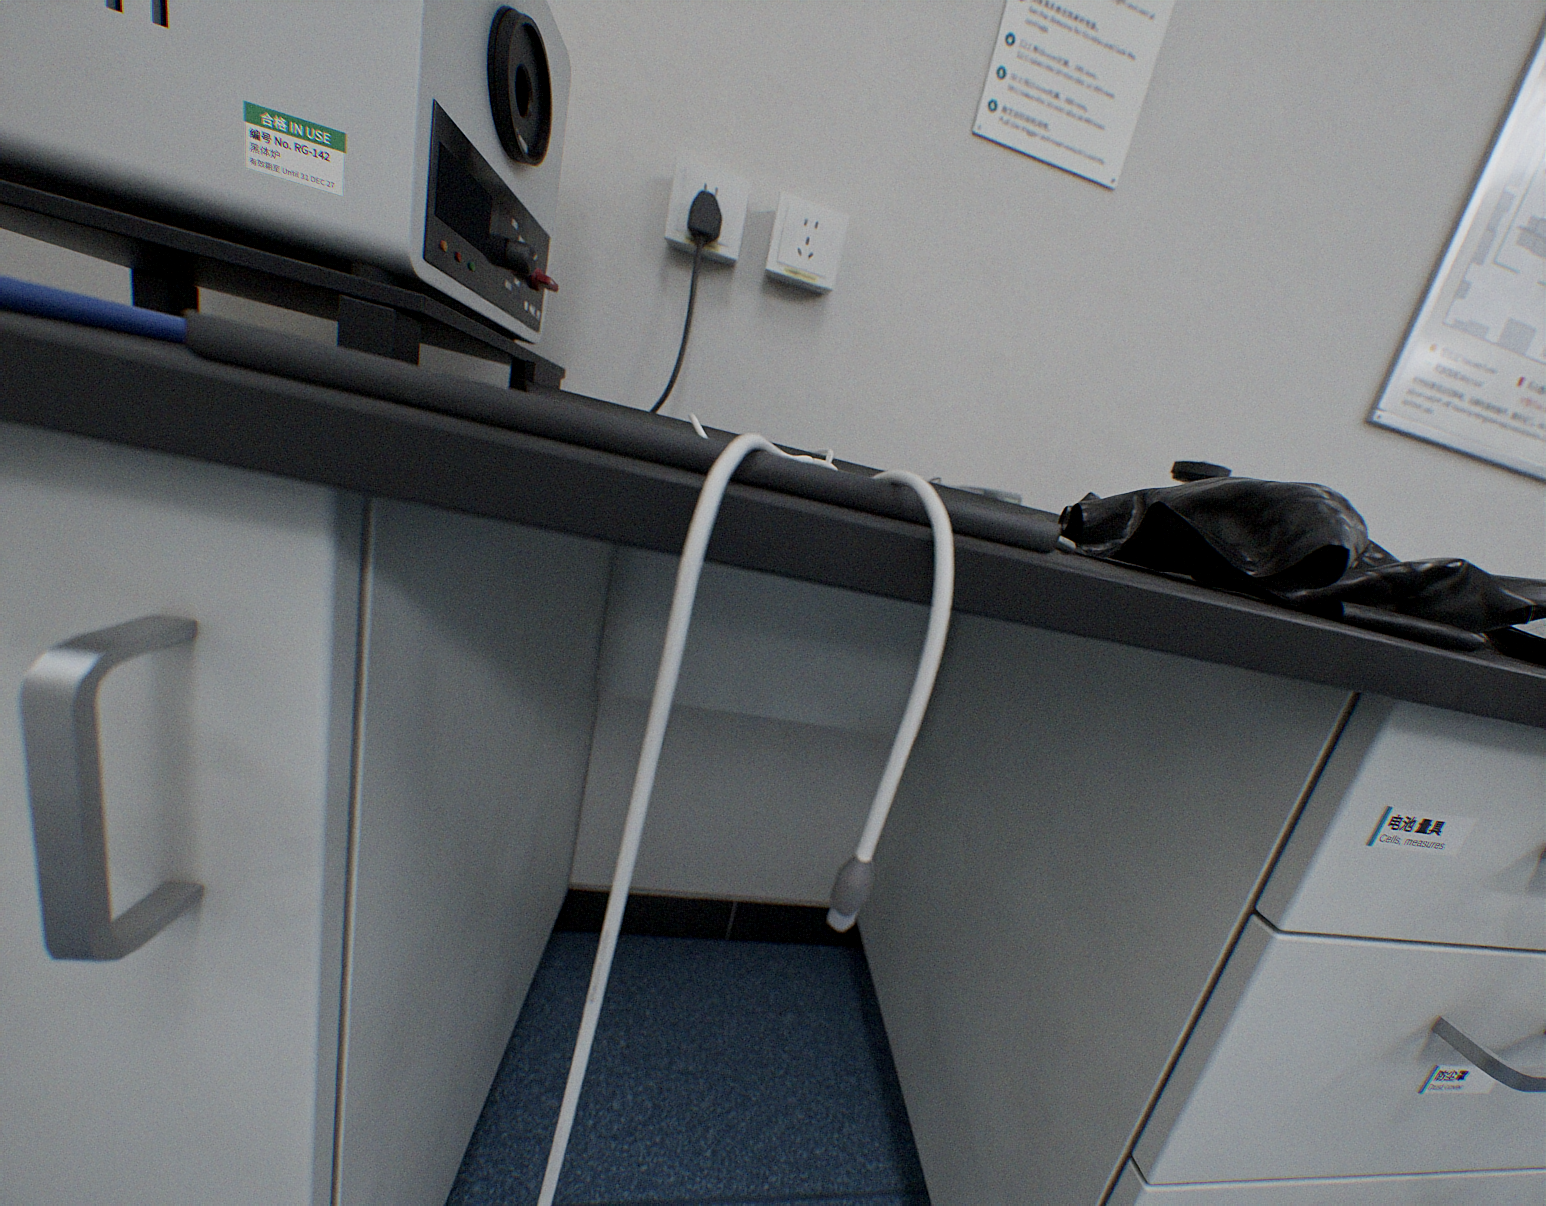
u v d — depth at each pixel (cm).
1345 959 32.6
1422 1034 35.9
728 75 62.3
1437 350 84.7
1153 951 38.2
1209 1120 34.7
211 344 16.9
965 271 71.7
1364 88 73.4
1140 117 70.1
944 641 79.7
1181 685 40.2
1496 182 79.1
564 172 62.3
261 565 18.2
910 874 76.7
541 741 50.9
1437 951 33.8
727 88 62.6
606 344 67.5
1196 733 38.2
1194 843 36.8
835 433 74.6
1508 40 74.6
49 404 13.5
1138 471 83.0
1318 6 69.9
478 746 35.2
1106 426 80.3
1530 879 33.3
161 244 29.5
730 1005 82.3
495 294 43.9
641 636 72.6
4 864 19.5
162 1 28.8
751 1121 68.5
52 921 16.6
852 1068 77.6
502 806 42.8
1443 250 80.7
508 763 42.2
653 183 63.9
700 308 68.1
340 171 31.3
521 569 36.6
